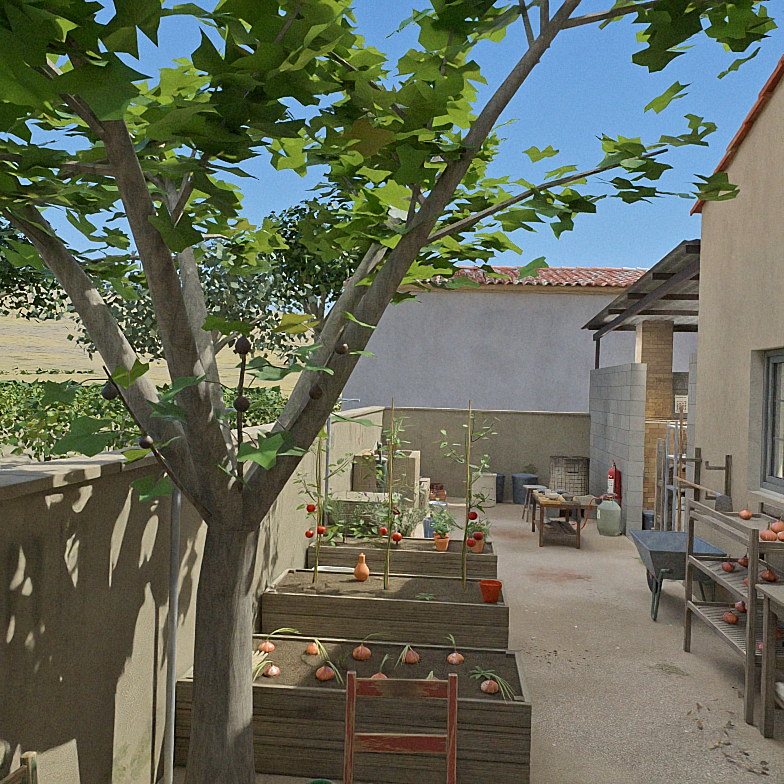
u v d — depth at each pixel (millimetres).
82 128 3800
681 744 3815
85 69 1764
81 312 2679
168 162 2689
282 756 3392
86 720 2637
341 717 3366
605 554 8322
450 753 2413
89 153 2667
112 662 2826
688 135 2784
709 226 6570
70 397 2051
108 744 2813
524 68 2454
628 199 2738
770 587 3947
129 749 2999
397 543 6645
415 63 2550
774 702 3913
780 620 4780
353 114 2461
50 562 2372
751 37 2775
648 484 9748
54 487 2344
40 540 2311
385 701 3346
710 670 4866
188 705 3435
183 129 1881
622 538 9288
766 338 5270
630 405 9430
